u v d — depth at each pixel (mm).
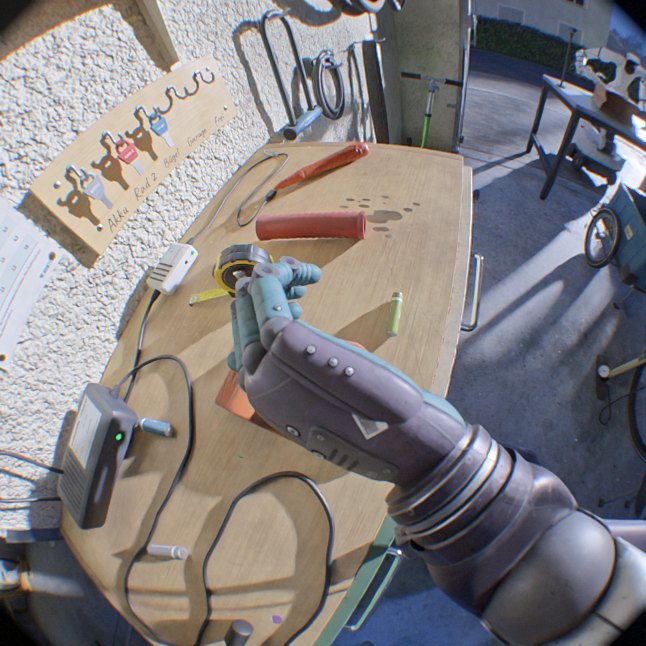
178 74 220
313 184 354
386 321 238
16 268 144
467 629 464
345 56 602
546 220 1261
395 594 648
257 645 112
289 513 179
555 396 855
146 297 328
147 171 258
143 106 200
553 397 856
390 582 181
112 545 173
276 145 449
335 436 95
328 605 132
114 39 121
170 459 217
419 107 1443
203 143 338
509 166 1545
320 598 136
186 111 266
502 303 1109
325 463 194
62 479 174
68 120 138
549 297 1055
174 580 152
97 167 192
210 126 317
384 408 87
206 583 148
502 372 975
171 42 176
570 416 791
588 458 673
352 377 89
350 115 795
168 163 282
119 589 141
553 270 1110
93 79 135
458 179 307
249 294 134
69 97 123
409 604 609
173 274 300
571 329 953
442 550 65
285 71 419
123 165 223
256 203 362
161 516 189
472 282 1194
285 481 192
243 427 220
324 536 165
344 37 547
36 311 181
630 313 856
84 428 198
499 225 1314
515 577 52
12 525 107
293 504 182
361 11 399
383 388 88
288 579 149
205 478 203
